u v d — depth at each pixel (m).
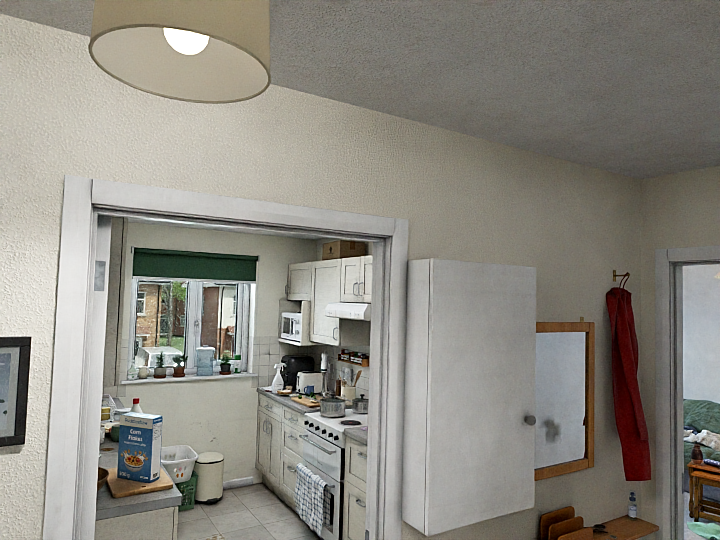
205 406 4.642
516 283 1.725
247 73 0.822
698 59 1.227
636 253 2.365
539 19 1.073
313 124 1.502
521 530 1.908
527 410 1.734
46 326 1.136
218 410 4.703
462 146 1.812
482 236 1.850
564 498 2.043
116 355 2.112
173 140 1.292
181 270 4.550
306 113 1.491
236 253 4.838
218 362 4.873
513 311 1.713
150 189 1.244
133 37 0.782
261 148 1.415
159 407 4.435
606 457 2.197
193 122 1.319
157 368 4.441
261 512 4.218
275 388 4.618
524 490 1.714
